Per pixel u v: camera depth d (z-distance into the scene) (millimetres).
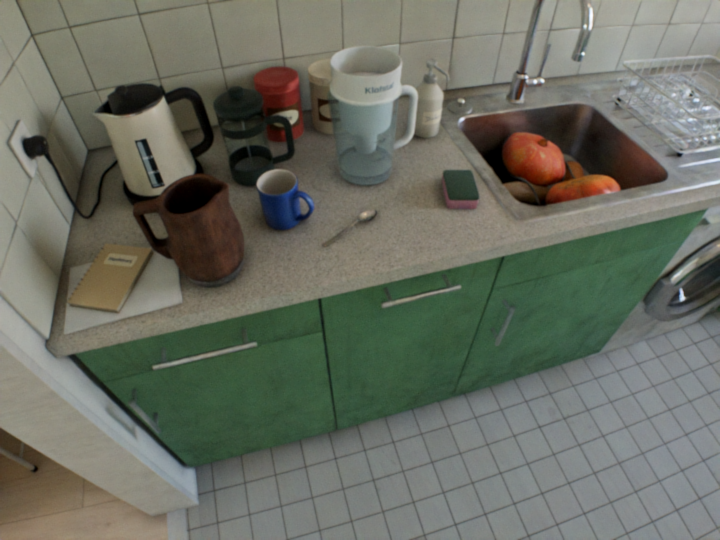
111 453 945
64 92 967
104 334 741
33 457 1458
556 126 1269
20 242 700
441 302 1006
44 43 878
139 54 959
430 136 1097
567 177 1211
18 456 1458
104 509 1358
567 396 1607
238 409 1126
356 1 1007
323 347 1010
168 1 896
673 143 1107
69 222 906
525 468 1444
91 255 857
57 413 771
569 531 1313
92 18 874
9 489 1383
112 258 829
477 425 1544
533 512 1354
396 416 1570
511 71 1265
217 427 1172
